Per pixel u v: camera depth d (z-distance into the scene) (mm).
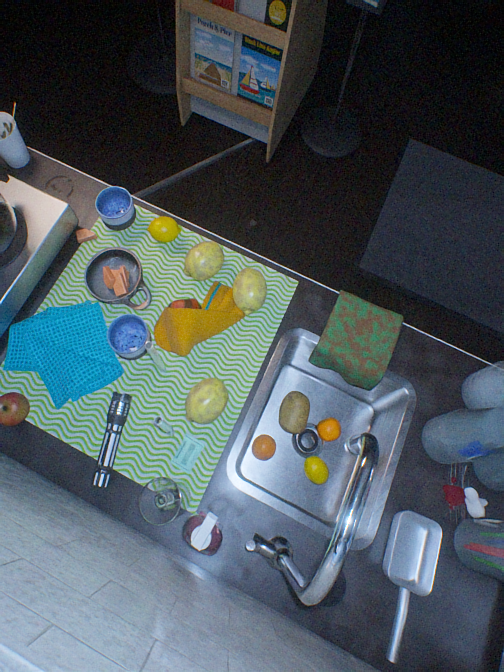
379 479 790
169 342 830
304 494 937
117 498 748
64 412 792
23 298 835
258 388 819
